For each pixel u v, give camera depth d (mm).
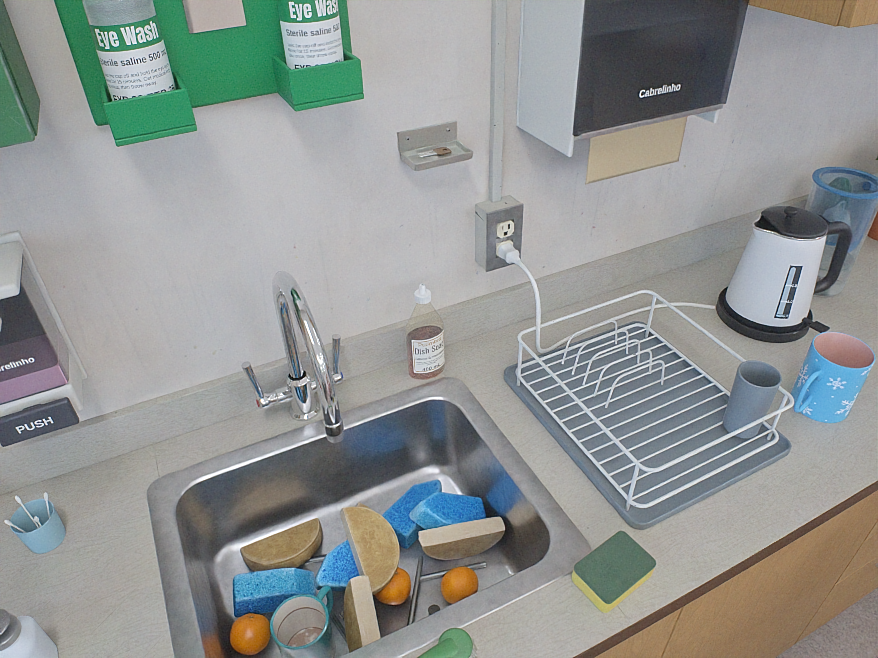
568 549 877
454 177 1056
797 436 1028
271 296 1024
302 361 1101
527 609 813
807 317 1248
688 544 879
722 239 1447
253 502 1068
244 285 992
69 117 758
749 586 1049
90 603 831
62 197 804
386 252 1077
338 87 791
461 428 1124
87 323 910
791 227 1123
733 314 1252
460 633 754
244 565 1061
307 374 1063
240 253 959
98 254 864
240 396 1082
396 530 1065
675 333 1249
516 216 1102
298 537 1064
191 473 1001
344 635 957
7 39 624
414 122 969
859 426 1040
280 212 952
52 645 767
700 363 1177
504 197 1118
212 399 1060
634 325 1228
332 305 1087
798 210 1172
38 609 824
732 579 981
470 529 1028
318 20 745
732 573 861
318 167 940
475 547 1045
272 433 1069
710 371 1159
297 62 774
